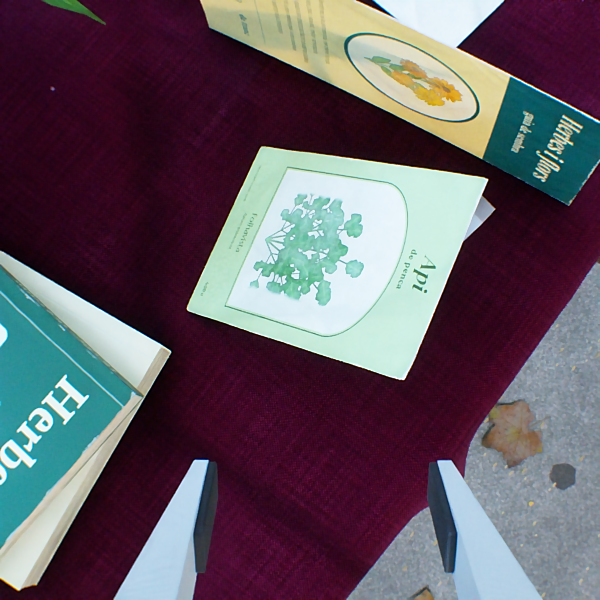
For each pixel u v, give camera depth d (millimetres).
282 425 437
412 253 384
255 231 441
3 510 397
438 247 378
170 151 468
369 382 439
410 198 396
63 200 466
